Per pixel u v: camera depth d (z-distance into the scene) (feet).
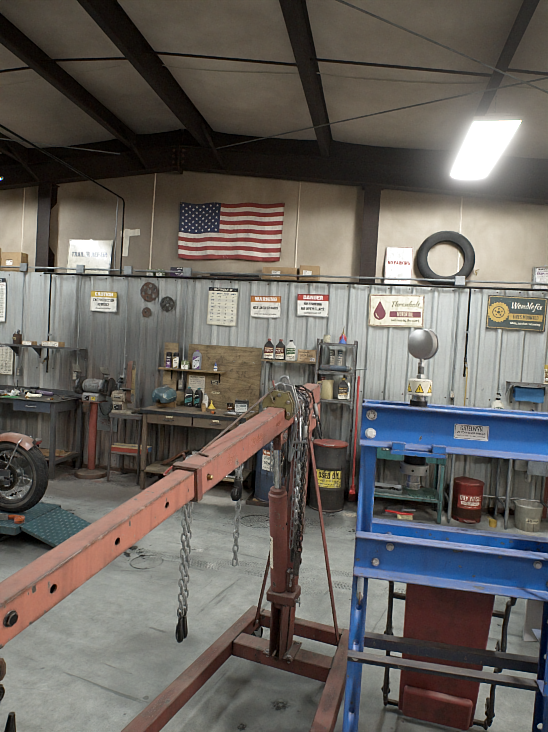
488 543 6.019
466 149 13.982
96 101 17.667
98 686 8.132
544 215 18.235
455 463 18.625
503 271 18.560
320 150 18.382
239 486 6.721
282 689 8.324
